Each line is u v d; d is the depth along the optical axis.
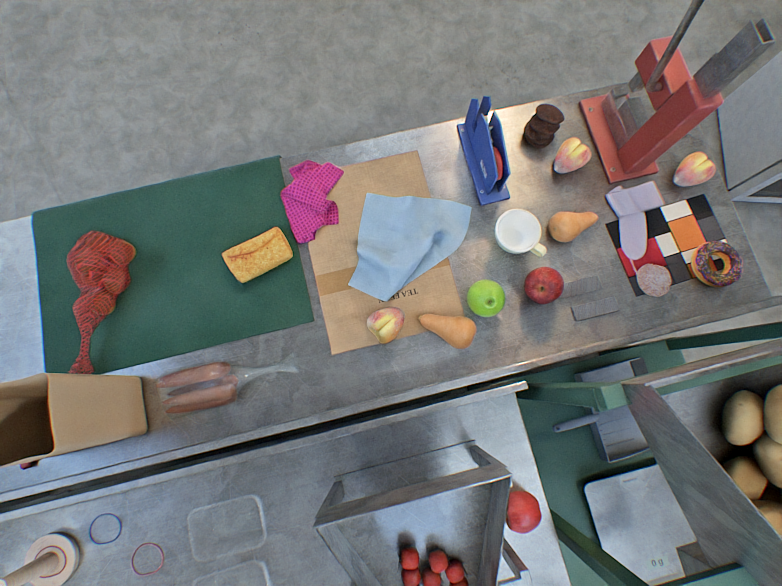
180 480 0.903
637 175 1.027
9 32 2.045
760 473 0.659
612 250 1.003
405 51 2.025
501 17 2.063
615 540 1.174
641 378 0.626
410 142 1.056
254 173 1.031
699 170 0.980
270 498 0.896
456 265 0.995
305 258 0.998
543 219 1.017
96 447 0.915
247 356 0.954
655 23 2.059
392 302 0.973
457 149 1.052
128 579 0.866
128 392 0.882
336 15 2.064
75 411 0.723
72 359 0.948
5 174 1.901
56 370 0.943
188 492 0.898
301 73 2.001
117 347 0.953
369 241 0.992
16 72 2.002
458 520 0.680
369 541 0.673
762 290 0.984
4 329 0.964
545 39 2.040
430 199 1.017
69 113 1.960
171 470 0.818
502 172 0.965
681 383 0.649
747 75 2.005
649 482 1.204
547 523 0.888
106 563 0.871
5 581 0.748
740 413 0.631
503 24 2.056
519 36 2.043
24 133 1.940
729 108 1.879
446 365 0.950
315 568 0.870
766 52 2.029
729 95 1.881
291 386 0.941
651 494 1.197
